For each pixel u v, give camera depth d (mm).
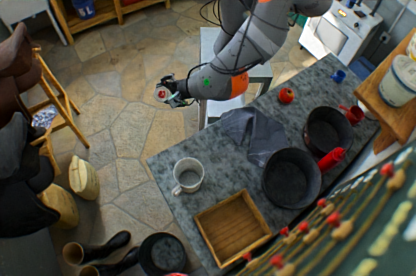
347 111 959
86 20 2422
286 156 834
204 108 1379
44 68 1265
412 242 136
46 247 1067
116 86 2037
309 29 2186
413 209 178
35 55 1075
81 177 1273
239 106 1663
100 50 2325
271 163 824
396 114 495
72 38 2330
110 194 1432
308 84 1115
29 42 1072
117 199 1415
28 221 761
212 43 1308
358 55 1981
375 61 1946
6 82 949
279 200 753
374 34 1864
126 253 1189
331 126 955
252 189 786
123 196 1433
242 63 659
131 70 2167
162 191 770
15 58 923
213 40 1325
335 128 941
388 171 266
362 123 969
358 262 179
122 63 2219
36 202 738
